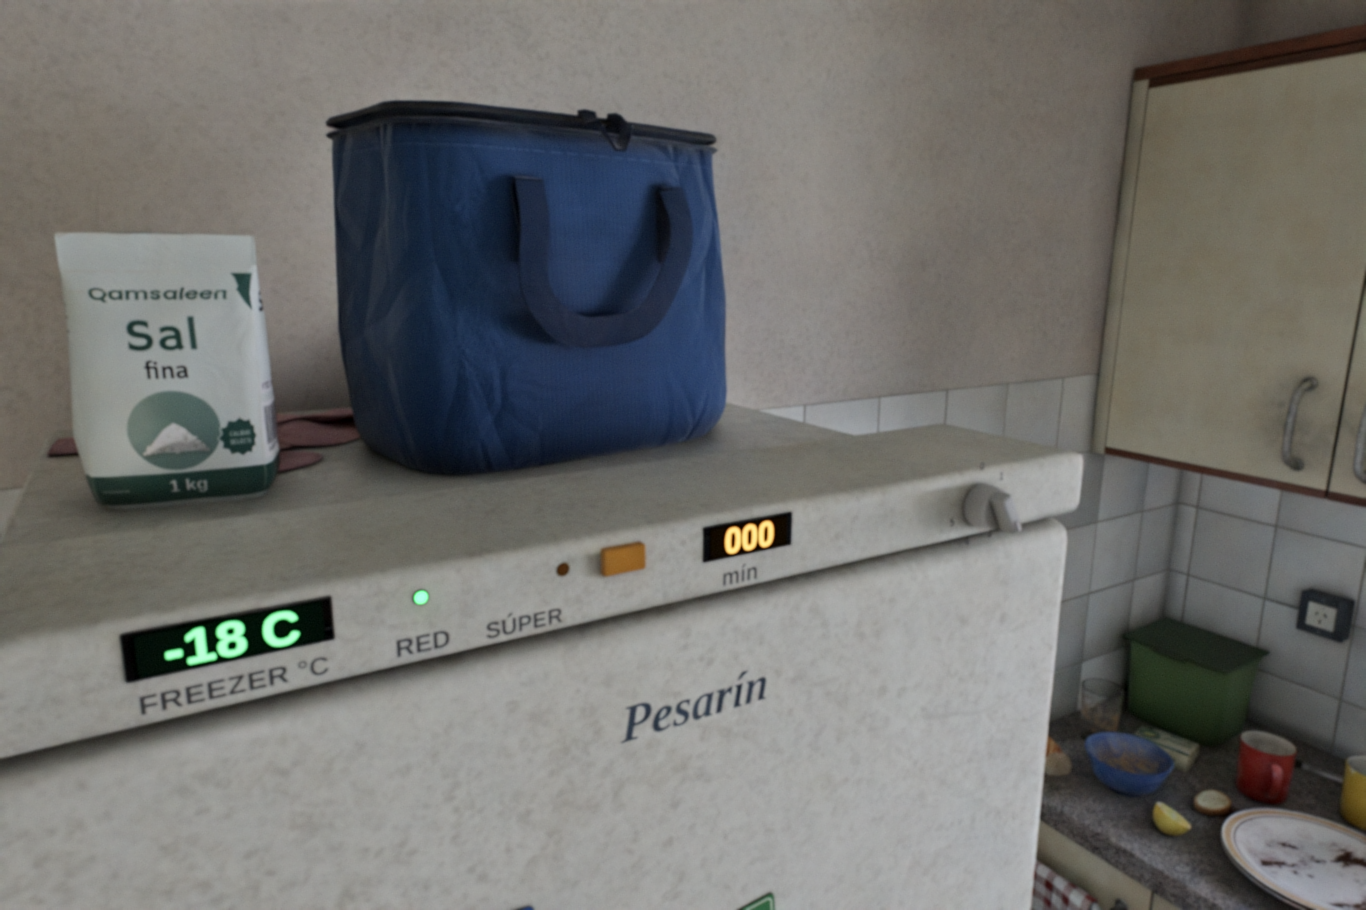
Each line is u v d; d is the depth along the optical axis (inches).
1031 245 58.96
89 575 14.04
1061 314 61.95
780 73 46.32
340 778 14.43
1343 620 64.01
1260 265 55.19
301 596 13.50
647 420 27.74
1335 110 51.07
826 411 52.34
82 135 31.82
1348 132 50.65
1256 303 55.61
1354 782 58.03
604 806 17.31
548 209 24.47
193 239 21.41
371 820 14.84
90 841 12.71
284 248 35.80
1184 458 60.49
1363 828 57.94
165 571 14.21
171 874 13.36
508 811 16.19
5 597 13.16
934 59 51.54
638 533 16.48
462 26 37.71
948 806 23.09
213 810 13.49
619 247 26.16
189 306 20.86
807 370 51.09
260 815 13.87
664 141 26.77
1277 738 61.89
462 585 14.75
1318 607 65.25
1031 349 61.01
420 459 24.59
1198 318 58.69
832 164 49.19
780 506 18.19
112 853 12.89
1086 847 58.31
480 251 23.47
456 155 22.93
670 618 17.48
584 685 16.53
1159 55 61.94
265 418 22.19
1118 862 56.41
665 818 18.17
